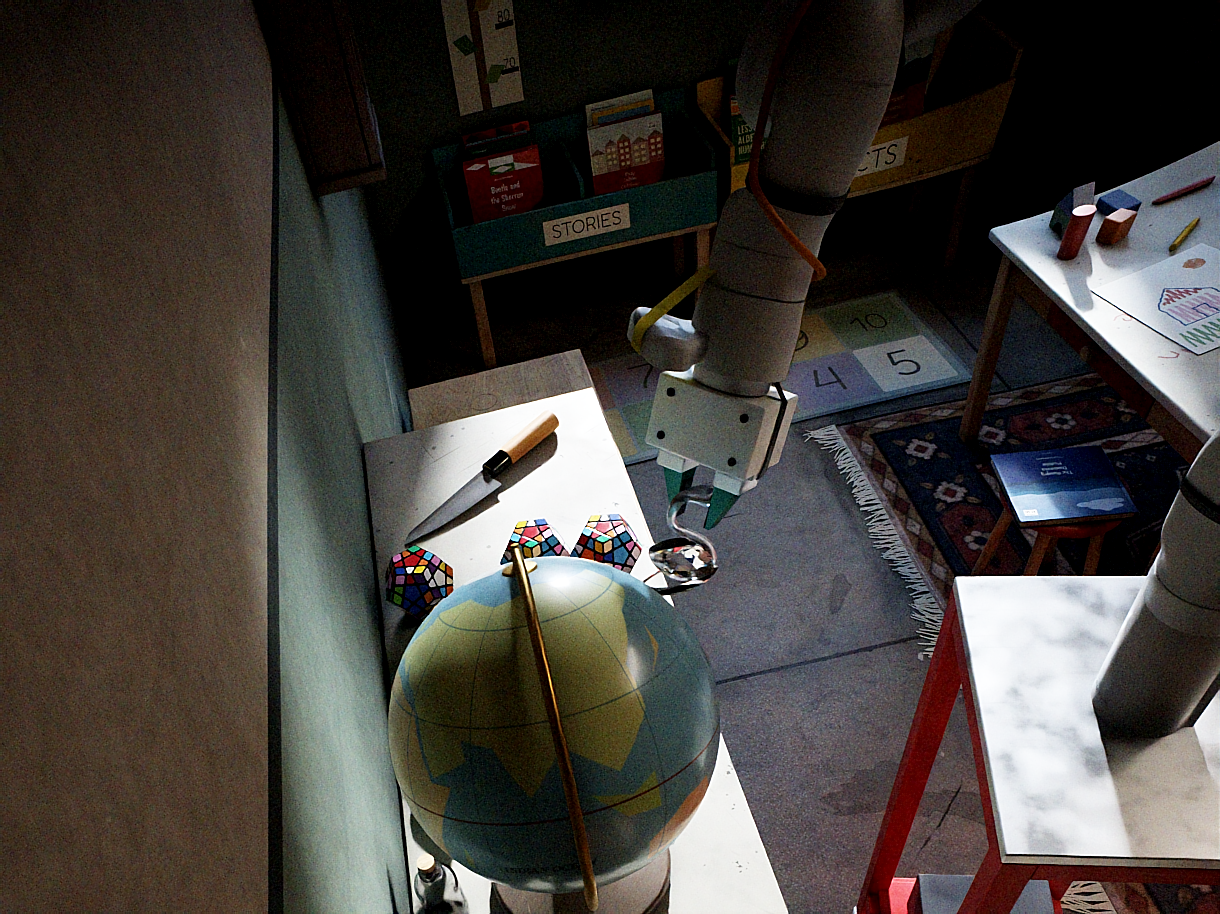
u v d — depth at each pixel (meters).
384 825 0.850
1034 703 0.930
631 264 3.184
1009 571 2.200
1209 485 0.695
